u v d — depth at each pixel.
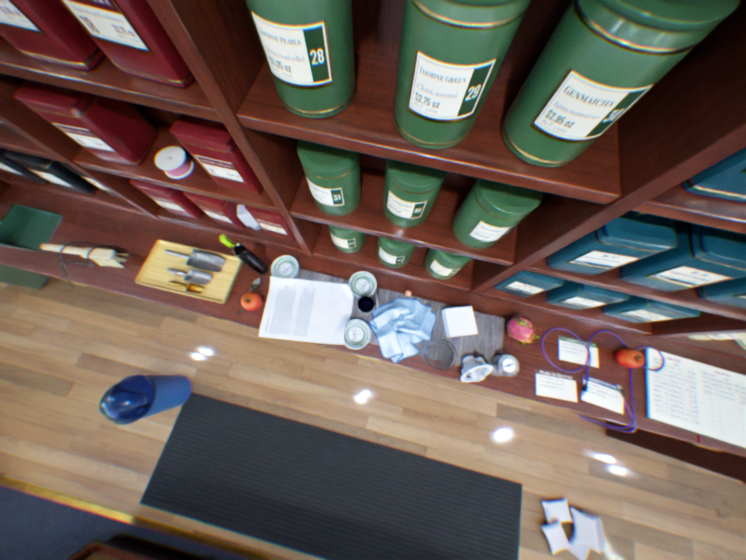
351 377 1.577
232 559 1.304
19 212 0.852
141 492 1.381
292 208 0.589
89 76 0.366
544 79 0.265
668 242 0.408
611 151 0.344
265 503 1.373
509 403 1.551
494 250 0.567
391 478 1.419
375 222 0.582
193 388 1.540
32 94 0.472
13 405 1.496
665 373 0.744
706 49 0.266
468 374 0.732
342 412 1.517
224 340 1.629
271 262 0.836
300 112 0.342
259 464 1.427
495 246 0.570
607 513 1.396
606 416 0.717
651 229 0.413
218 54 0.302
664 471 1.461
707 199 0.324
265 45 0.280
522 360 0.758
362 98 0.365
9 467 1.406
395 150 0.341
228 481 1.400
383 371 1.591
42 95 0.472
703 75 0.262
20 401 1.503
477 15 0.205
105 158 0.606
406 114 0.310
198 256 0.827
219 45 0.300
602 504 1.407
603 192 0.325
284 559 1.308
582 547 1.326
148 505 1.362
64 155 0.600
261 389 1.546
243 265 0.831
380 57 0.391
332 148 0.449
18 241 0.838
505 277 0.626
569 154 0.311
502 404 1.549
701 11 0.189
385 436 1.484
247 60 0.349
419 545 1.331
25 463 1.412
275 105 0.357
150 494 1.377
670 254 0.461
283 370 1.581
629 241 0.411
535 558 1.331
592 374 0.750
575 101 0.254
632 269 0.524
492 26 0.212
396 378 1.581
